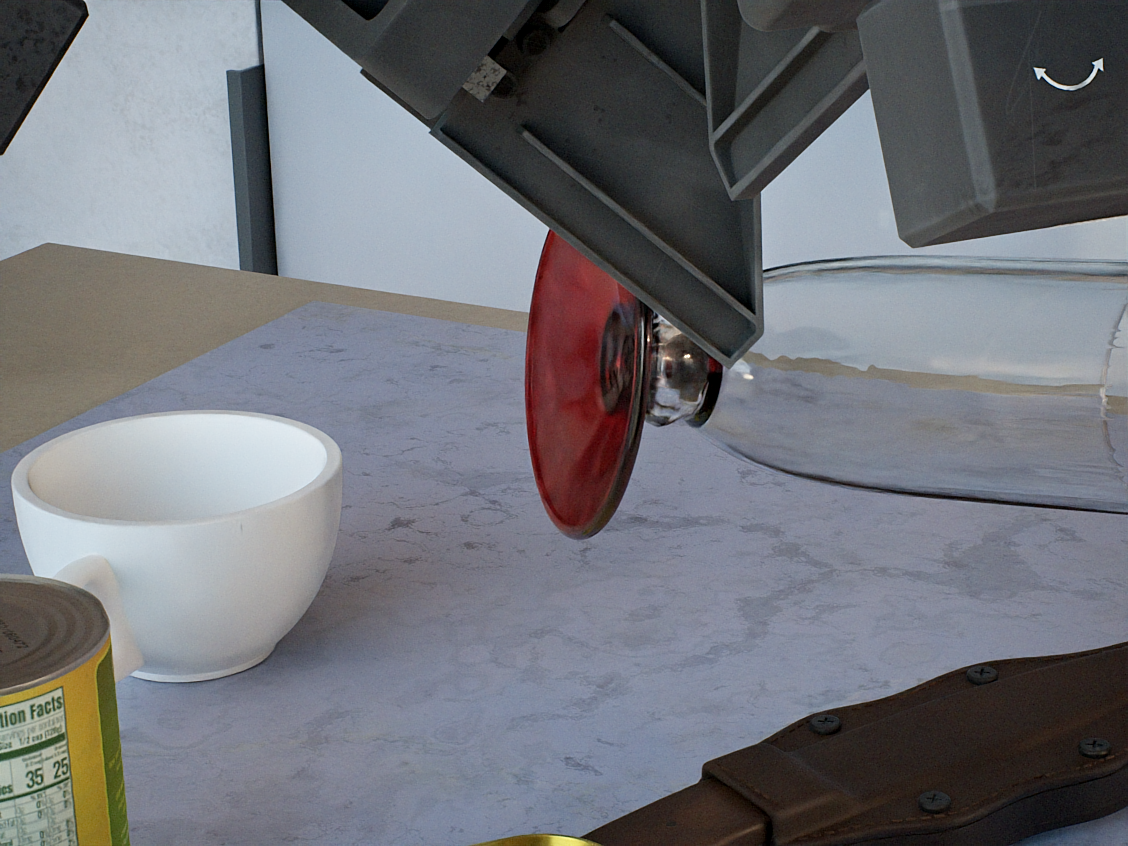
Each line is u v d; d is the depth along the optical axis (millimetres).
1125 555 958
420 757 821
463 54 470
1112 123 301
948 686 812
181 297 1284
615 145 503
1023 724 782
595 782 803
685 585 941
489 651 893
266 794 800
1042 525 986
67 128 1693
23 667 651
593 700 856
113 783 676
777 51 451
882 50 315
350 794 799
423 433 1092
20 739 644
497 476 1045
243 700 861
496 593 938
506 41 489
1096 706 790
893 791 751
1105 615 910
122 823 684
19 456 1077
